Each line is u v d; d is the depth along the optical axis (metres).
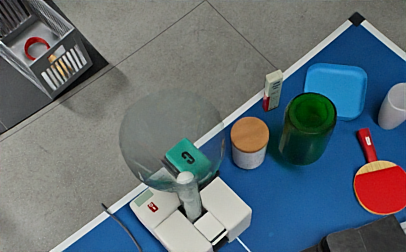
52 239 1.822
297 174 1.054
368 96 1.117
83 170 1.923
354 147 1.072
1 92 2.049
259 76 2.058
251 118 0.979
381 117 1.048
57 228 1.837
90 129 1.989
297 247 0.994
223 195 0.916
